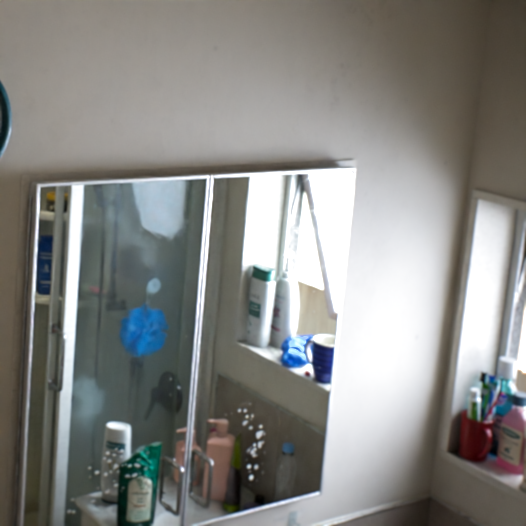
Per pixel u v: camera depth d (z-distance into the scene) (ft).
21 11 5.732
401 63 7.284
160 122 6.338
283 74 6.761
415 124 7.466
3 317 6.028
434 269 7.855
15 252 5.990
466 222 7.908
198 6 6.324
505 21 7.539
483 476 7.817
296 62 6.798
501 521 7.742
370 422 7.803
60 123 5.986
